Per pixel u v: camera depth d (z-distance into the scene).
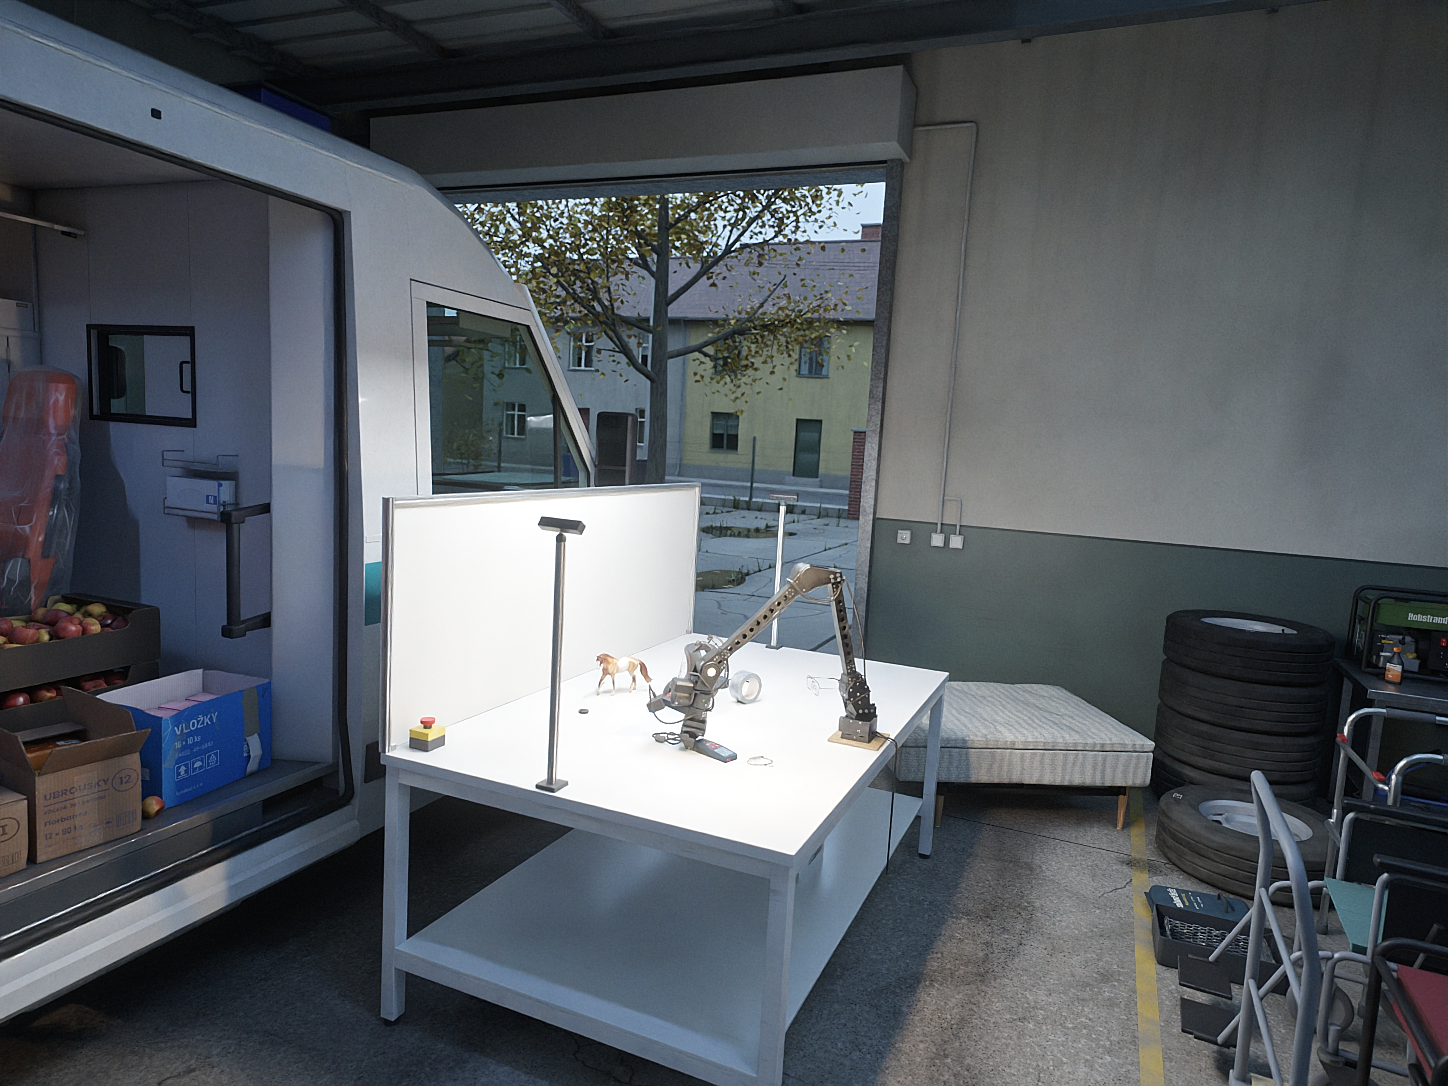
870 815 3.553
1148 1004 2.839
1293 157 4.541
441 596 2.594
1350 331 4.512
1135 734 4.067
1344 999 2.712
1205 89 4.661
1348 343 4.519
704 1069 2.127
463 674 2.717
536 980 2.378
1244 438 4.724
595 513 3.301
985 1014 2.733
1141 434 4.909
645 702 3.024
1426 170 4.347
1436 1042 1.770
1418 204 4.369
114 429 3.240
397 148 6.224
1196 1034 2.490
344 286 2.748
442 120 6.060
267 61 6.165
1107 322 4.926
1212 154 4.672
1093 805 4.420
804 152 5.175
